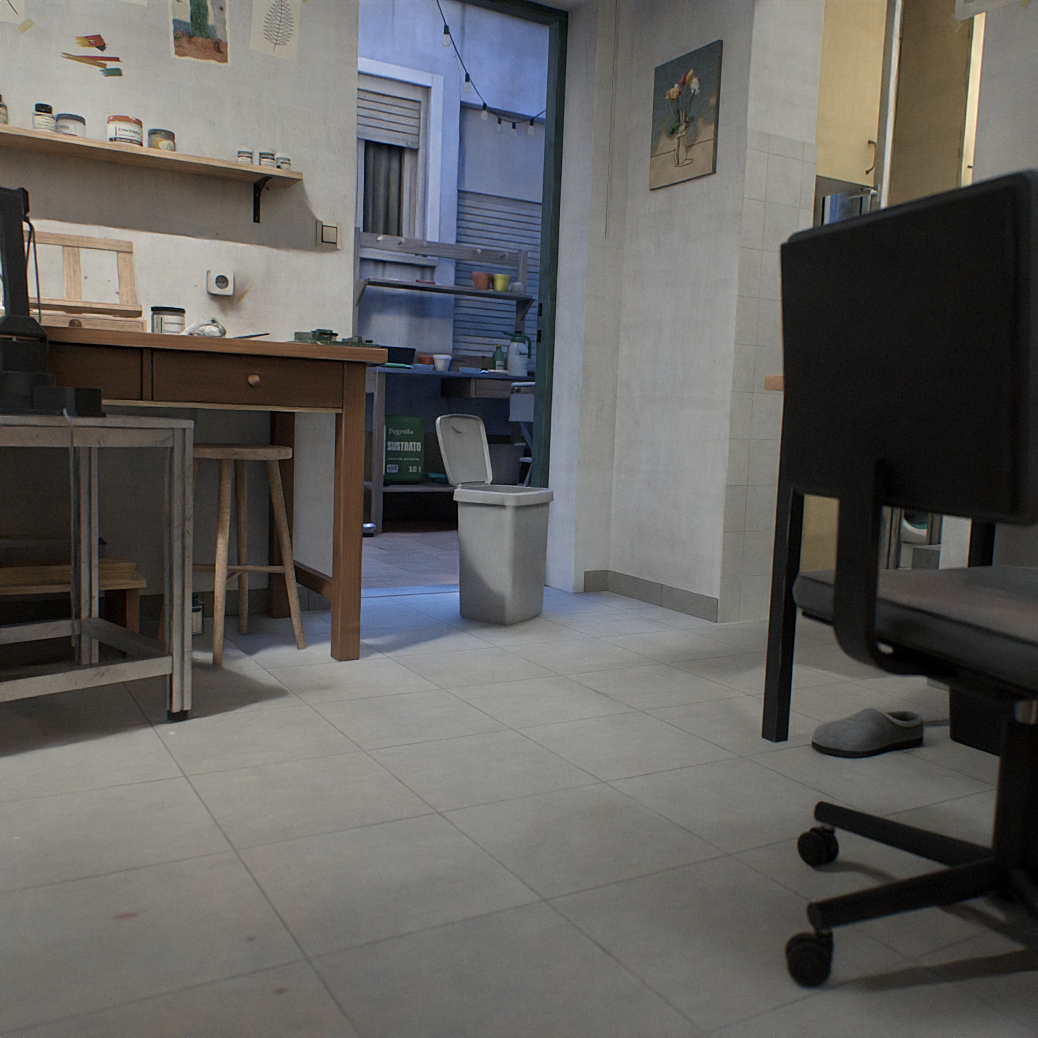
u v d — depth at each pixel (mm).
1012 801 1241
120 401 2263
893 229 1075
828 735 2010
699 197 3326
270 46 2977
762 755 1994
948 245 1001
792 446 1295
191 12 2858
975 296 974
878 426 1130
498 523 3089
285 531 2659
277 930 1259
